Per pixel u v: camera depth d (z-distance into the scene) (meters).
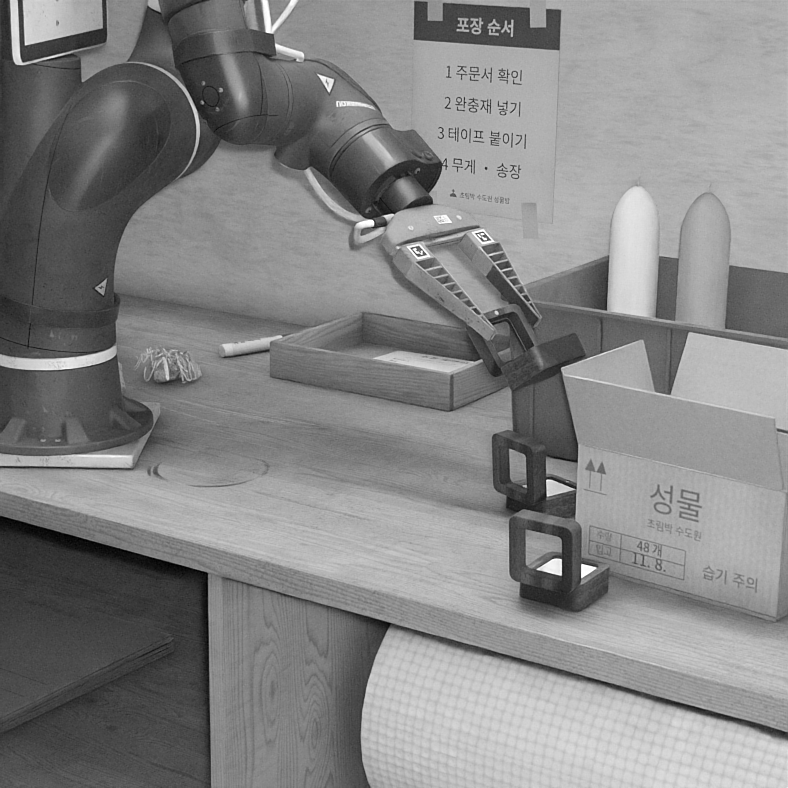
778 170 2.048
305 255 2.450
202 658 2.333
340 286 2.429
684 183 2.116
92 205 1.784
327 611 1.817
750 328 2.030
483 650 1.805
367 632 1.888
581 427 1.550
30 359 1.844
